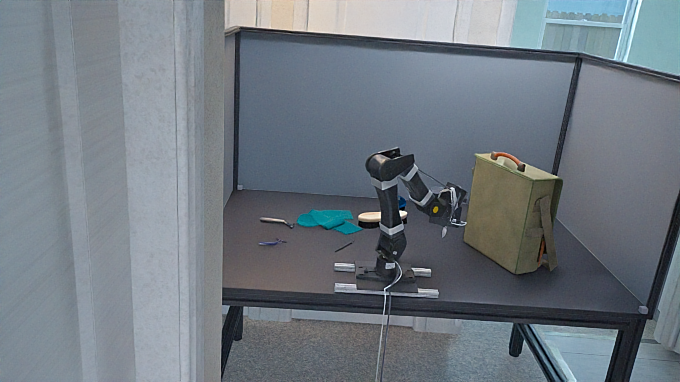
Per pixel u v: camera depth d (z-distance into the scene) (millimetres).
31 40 409
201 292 704
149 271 648
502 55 2385
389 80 2412
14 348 418
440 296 1767
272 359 2638
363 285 1740
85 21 485
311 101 2436
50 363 475
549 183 1867
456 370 2669
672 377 2763
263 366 2585
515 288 1857
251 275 1800
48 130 441
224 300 1743
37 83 420
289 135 2484
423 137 2496
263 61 2378
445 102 2447
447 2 2439
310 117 2459
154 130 594
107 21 530
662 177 1772
